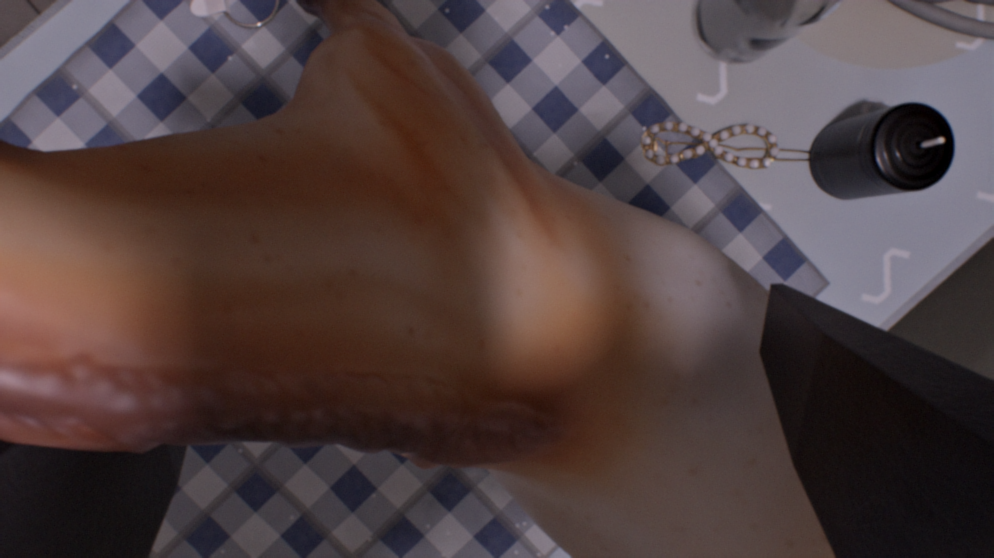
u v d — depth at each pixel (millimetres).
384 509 346
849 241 360
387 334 77
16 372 57
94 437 62
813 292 357
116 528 79
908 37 359
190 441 67
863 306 361
